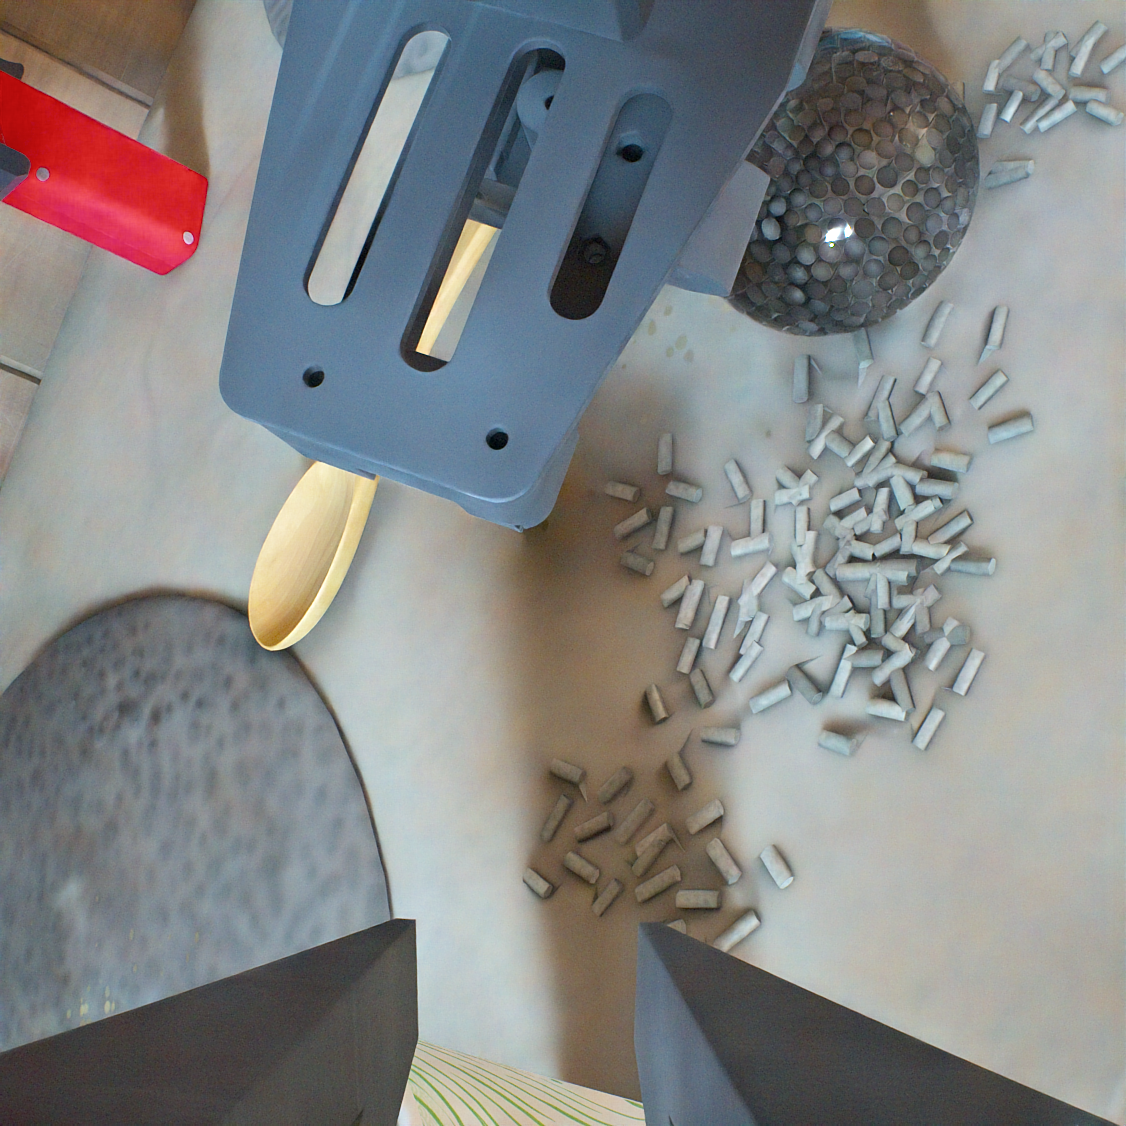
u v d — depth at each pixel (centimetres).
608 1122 30.7
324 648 50.9
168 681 56.5
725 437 41.2
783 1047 8.9
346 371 20.2
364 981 10.5
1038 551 33.6
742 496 39.9
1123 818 30.3
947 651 34.5
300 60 20.8
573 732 41.9
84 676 61.3
